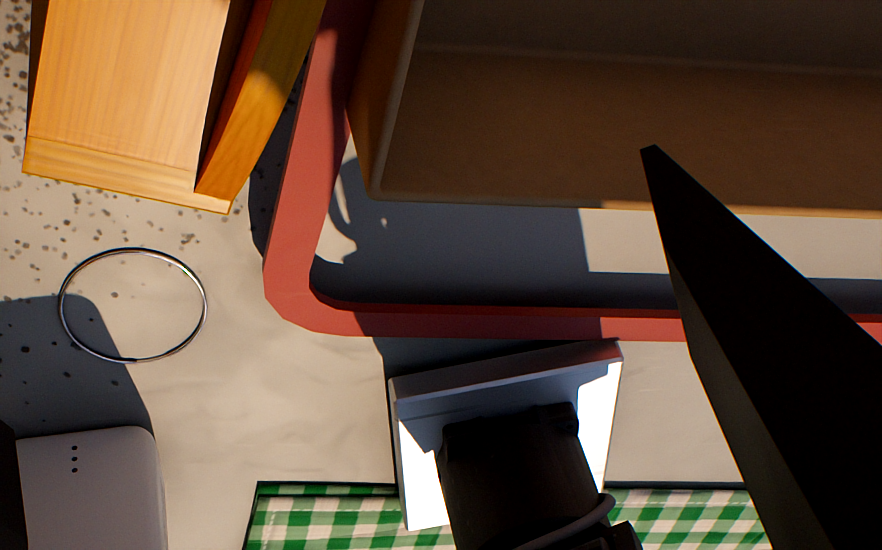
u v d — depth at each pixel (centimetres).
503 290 40.6
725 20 32.0
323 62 27.8
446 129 29.4
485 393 42.4
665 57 32.8
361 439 47.0
